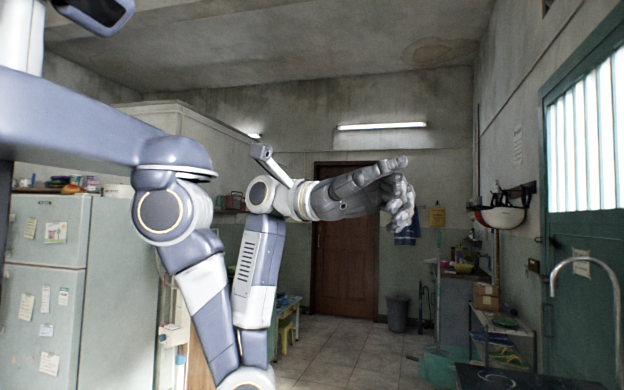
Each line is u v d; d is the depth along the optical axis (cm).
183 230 50.1
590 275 136.9
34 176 268.2
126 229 205.9
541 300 188.1
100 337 189.5
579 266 146.1
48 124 36.8
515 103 242.8
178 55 435.8
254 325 51.4
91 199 184.9
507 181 262.7
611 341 121.8
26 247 187.4
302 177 490.0
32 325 181.6
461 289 313.8
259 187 54.9
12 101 34.0
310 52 416.7
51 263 181.3
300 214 51.1
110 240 195.2
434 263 395.8
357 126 465.4
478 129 376.9
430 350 299.1
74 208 179.9
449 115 439.9
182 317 191.6
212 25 363.9
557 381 89.2
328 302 473.1
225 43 401.3
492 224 220.4
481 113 372.9
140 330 216.9
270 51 417.4
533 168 203.9
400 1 313.9
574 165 151.5
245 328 50.8
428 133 445.5
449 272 324.8
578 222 146.9
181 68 474.7
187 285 50.3
